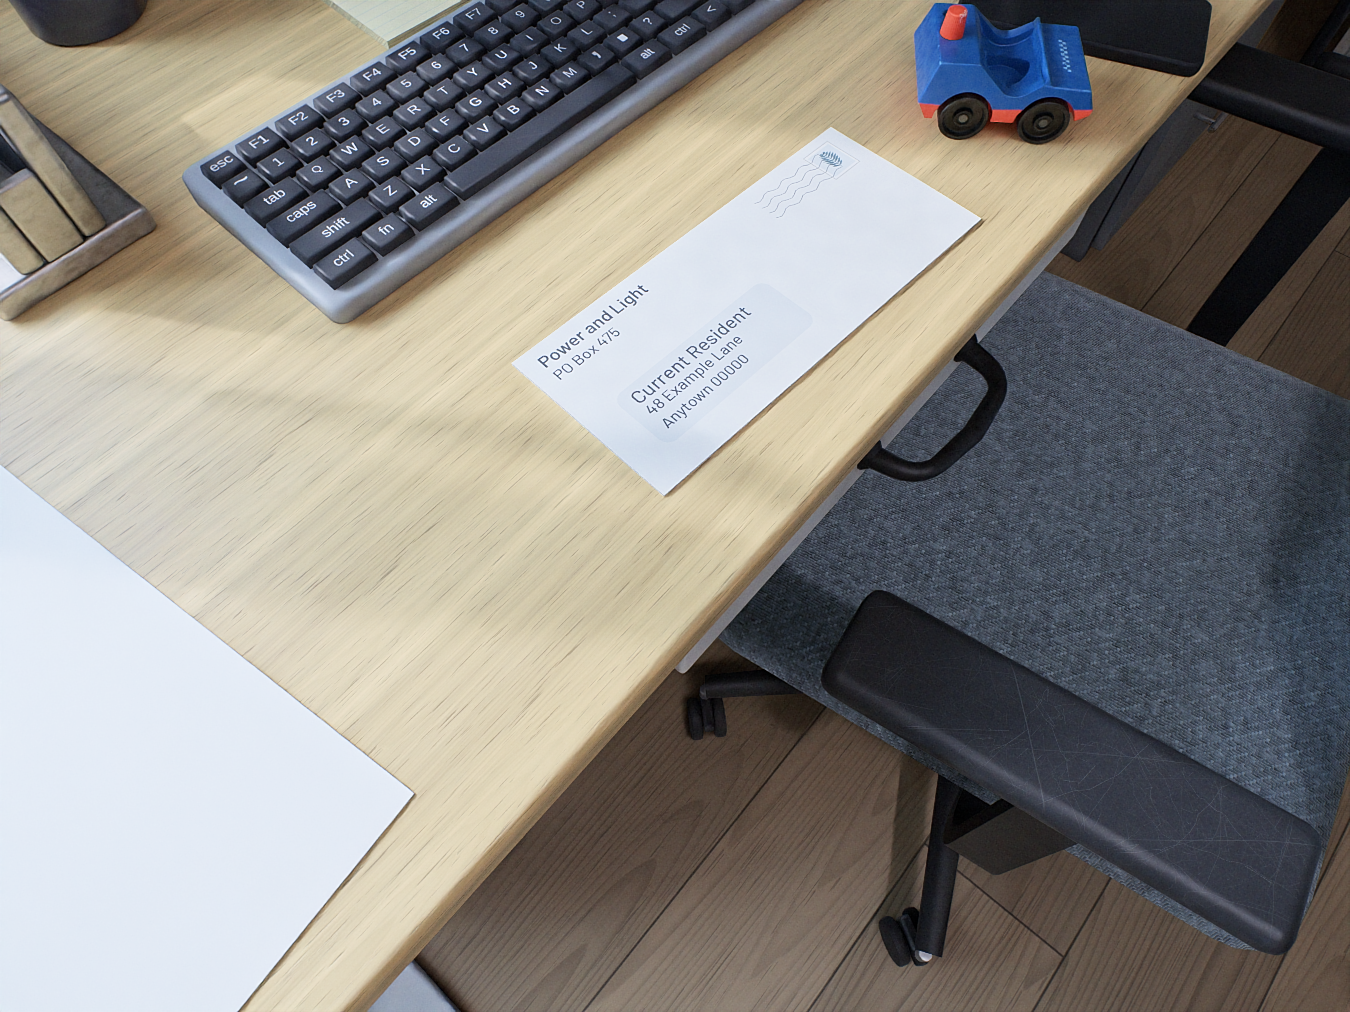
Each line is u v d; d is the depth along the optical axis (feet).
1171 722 2.020
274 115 1.727
